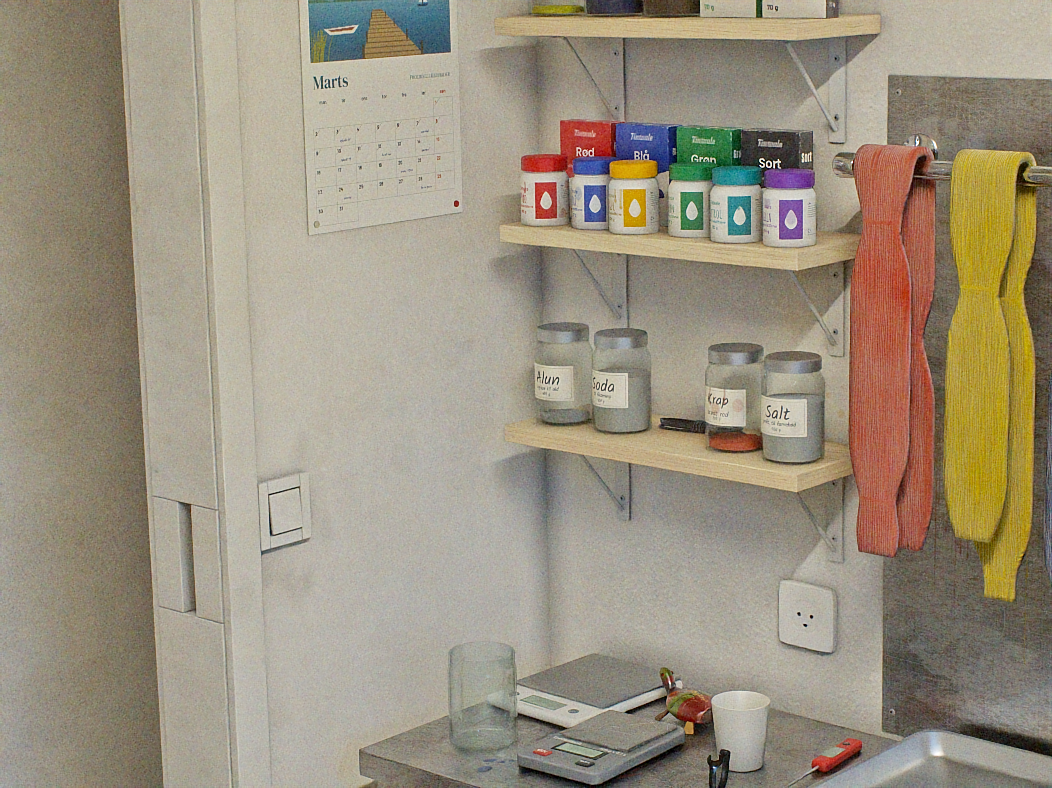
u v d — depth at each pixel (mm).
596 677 2986
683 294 2923
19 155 3145
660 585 3030
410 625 2968
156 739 3455
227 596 2710
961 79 2598
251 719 2756
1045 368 2586
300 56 2709
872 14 2657
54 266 3211
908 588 2761
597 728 2789
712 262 2669
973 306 2435
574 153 2919
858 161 2505
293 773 2840
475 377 3006
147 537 3395
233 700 2735
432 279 2923
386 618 2932
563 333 2894
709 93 2843
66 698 3317
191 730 2795
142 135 2671
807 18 2585
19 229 3160
